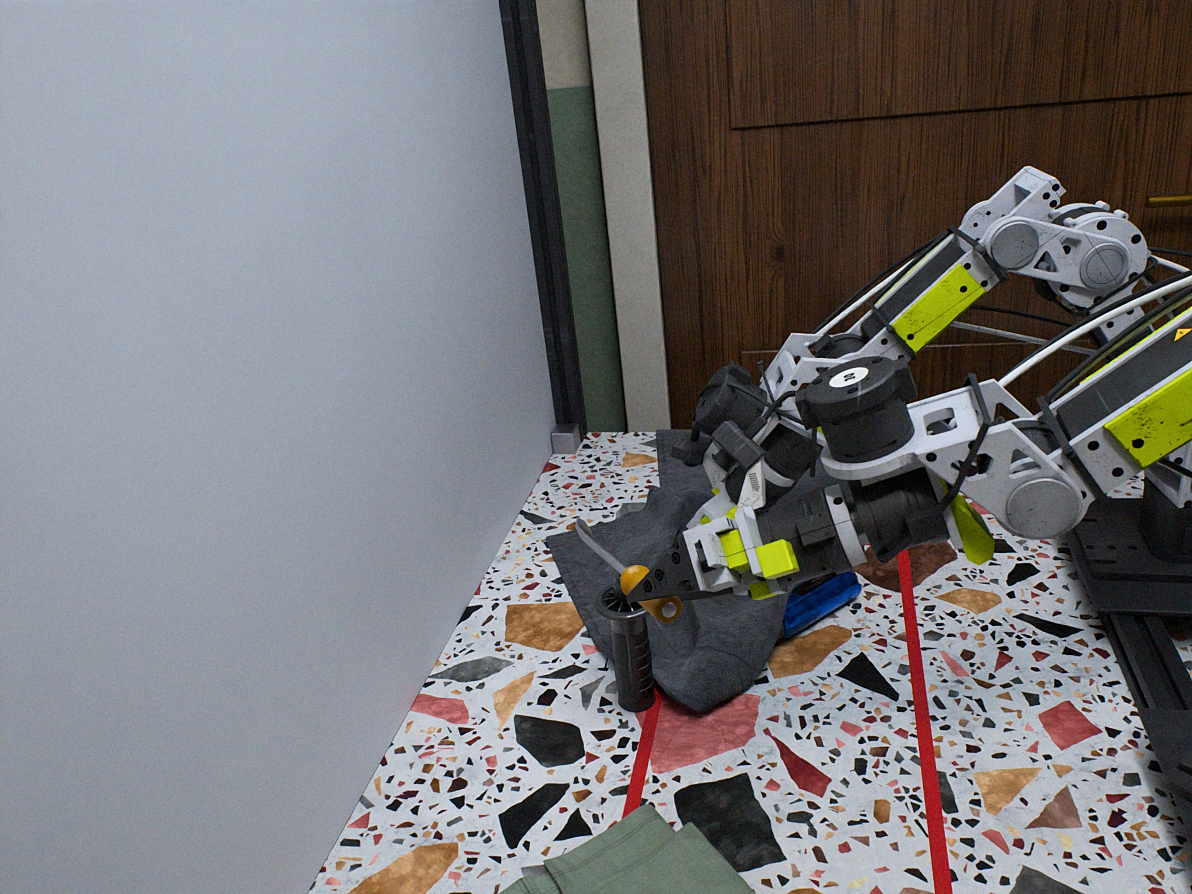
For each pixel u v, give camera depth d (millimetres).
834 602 1041
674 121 1515
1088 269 856
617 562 767
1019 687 928
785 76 1451
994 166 1463
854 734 893
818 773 855
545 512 1336
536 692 993
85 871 556
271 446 743
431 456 1044
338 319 846
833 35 1415
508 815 847
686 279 1625
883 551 653
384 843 833
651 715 944
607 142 1530
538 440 1430
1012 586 1074
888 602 1071
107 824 573
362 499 889
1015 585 1075
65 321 543
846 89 1444
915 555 1149
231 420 693
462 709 980
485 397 1209
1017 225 841
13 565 507
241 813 704
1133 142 1416
